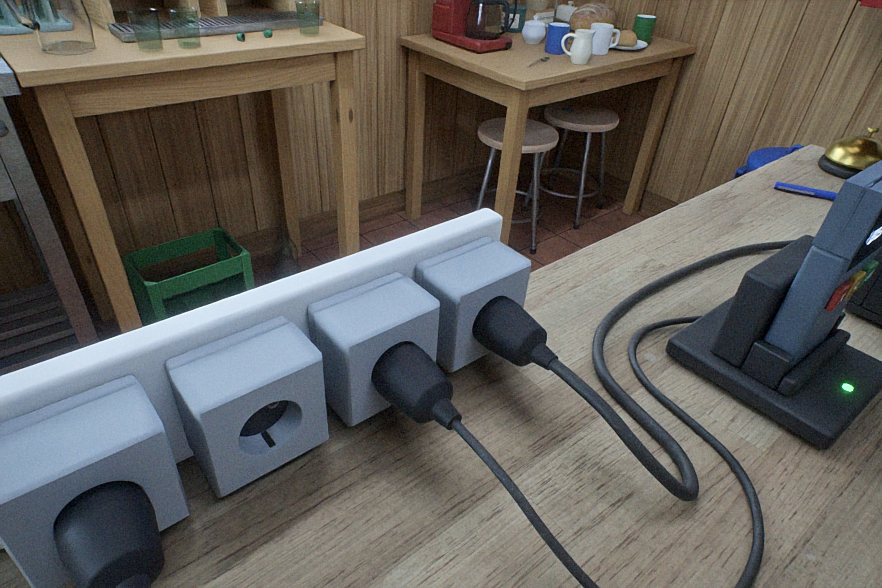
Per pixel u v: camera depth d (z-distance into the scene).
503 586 0.322
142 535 0.268
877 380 0.450
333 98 1.571
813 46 2.013
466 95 2.539
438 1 2.080
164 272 2.033
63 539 0.265
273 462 0.353
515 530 0.350
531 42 2.171
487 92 1.949
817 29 1.989
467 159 2.742
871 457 0.414
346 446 0.394
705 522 0.363
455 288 0.399
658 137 2.512
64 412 0.292
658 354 0.491
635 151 2.675
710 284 0.584
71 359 0.308
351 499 0.361
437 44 2.091
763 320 0.423
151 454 0.290
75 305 1.350
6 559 0.322
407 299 0.385
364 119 2.259
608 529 0.354
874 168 0.381
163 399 0.342
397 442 0.399
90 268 1.778
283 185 2.062
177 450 0.368
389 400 0.367
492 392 0.443
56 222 1.744
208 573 0.320
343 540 0.339
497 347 0.410
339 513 0.353
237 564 0.324
